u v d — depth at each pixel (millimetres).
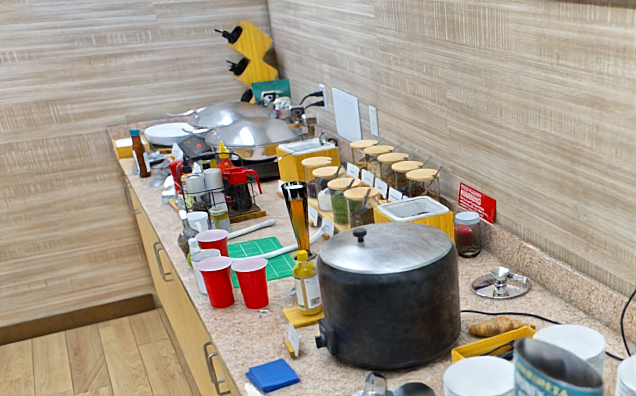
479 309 1968
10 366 3575
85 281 3856
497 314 1932
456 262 1702
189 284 2161
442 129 2415
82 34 3424
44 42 3363
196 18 3637
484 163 2229
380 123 2869
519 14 1867
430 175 2394
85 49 3453
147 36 3561
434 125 2459
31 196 3578
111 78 3553
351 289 1591
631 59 1556
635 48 1537
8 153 3460
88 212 3734
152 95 3672
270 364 1718
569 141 1824
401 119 2683
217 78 3794
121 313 4004
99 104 3571
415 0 2342
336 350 1704
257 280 1965
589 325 1872
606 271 1832
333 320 1672
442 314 1678
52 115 3490
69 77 3465
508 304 1990
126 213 3827
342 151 3294
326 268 1626
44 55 3382
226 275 1982
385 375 1684
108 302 3957
